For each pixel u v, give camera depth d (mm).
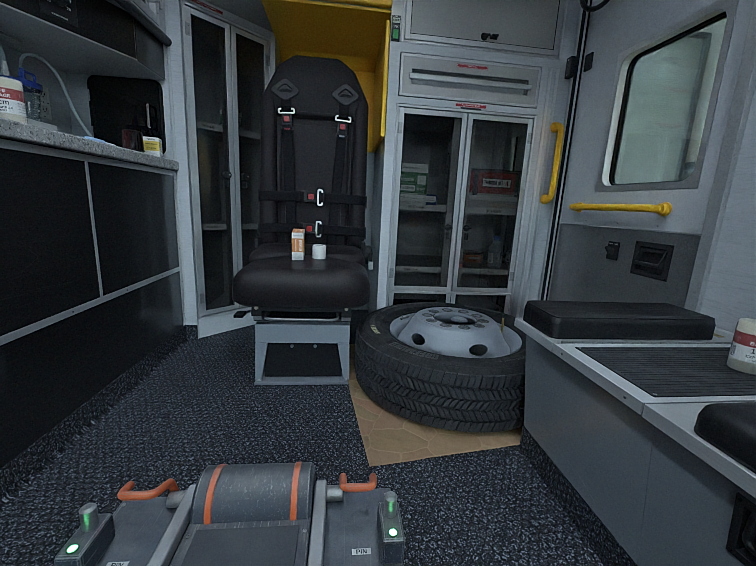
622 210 1287
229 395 1276
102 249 1111
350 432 1106
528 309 938
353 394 1316
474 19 1585
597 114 1509
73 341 998
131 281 1272
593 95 1536
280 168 1680
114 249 1171
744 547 460
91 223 1058
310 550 514
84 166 1022
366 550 554
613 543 697
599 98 1499
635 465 626
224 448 1005
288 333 1341
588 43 1573
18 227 816
